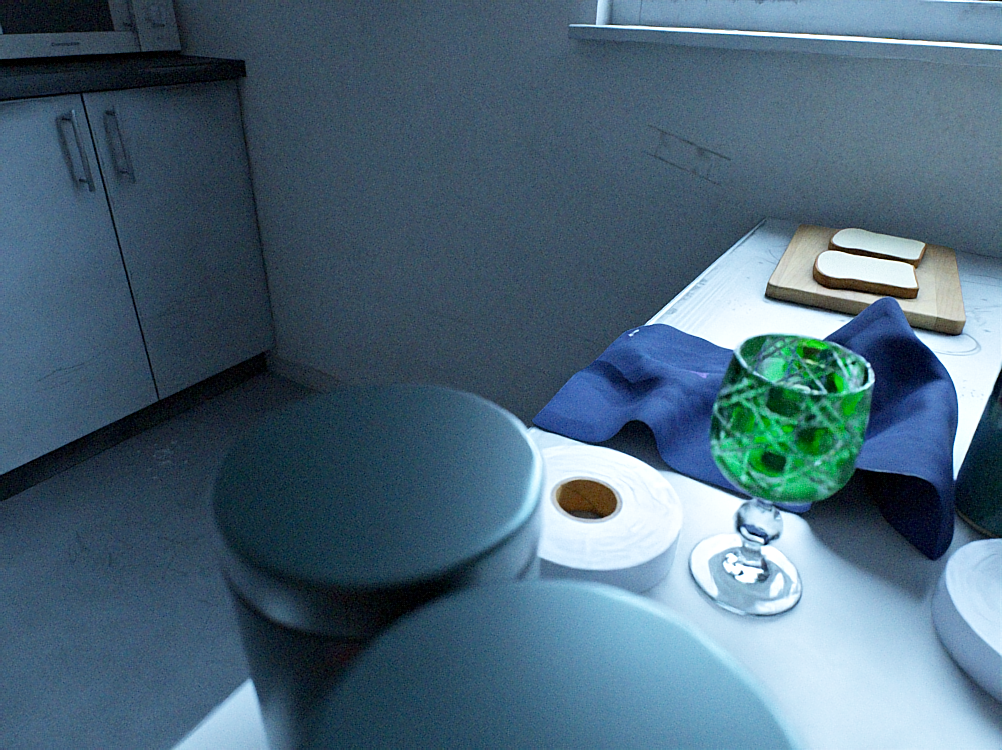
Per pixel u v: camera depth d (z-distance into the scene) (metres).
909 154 0.998
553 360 1.518
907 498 0.453
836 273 0.796
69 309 1.510
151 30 1.653
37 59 1.579
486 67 1.318
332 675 0.197
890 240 0.918
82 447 1.690
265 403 1.969
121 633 1.249
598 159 1.269
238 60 1.653
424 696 0.150
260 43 1.616
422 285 1.645
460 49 1.333
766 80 1.063
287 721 0.219
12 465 1.499
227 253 1.823
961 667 0.354
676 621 0.170
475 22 1.292
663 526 0.407
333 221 1.724
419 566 0.184
